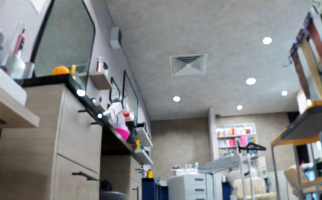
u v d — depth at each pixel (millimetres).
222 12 2826
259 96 4969
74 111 819
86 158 889
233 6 2727
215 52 3581
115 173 1601
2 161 649
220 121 5877
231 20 2952
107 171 1611
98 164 1013
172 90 4648
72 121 797
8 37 986
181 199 3038
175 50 3526
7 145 672
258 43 3368
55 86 748
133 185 1646
